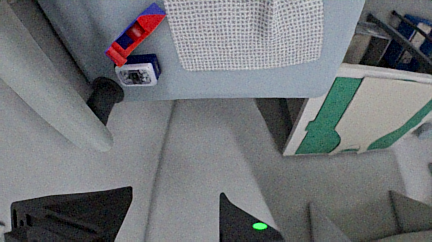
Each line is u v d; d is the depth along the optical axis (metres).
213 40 0.316
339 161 0.882
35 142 0.280
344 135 0.721
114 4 0.252
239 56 0.342
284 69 0.361
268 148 0.990
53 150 0.330
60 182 0.341
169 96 0.455
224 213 0.076
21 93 0.204
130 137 0.705
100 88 0.395
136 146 0.752
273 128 1.067
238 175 0.912
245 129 1.082
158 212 0.820
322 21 0.258
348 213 0.704
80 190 0.407
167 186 0.905
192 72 0.386
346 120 0.630
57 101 0.230
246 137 1.048
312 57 0.324
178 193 0.878
